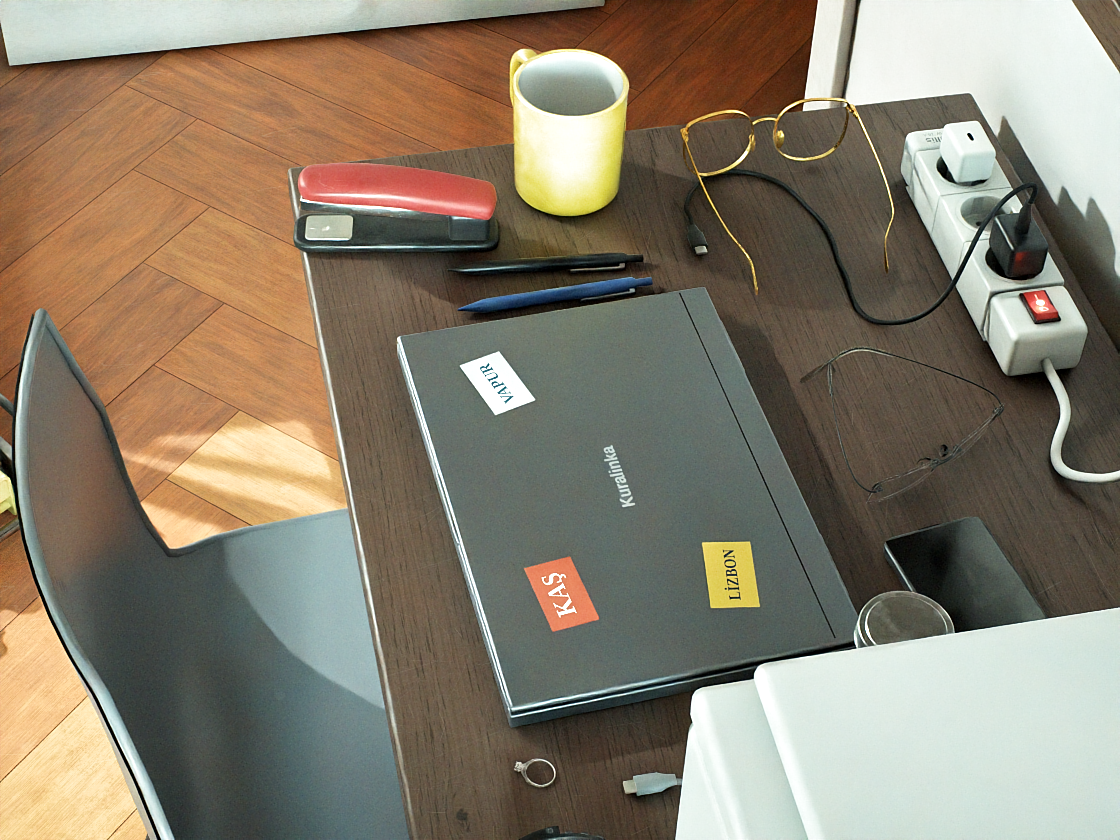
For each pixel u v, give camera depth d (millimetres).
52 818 2024
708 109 2846
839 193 1553
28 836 2009
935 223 1505
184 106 2819
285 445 2382
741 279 1483
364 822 1508
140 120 2796
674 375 1382
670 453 1332
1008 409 1398
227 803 1496
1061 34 1523
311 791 1526
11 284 2560
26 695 2126
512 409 1356
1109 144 1468
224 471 2351
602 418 1352
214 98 2834
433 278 1474
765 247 1508
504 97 2853
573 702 1201
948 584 1277
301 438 2391
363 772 1541
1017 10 1595
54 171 2715
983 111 1689
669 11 3007
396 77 2878
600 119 1461
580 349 1397
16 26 2818
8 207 2662
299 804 1517
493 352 1393
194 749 1513
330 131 2790
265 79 2867
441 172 1480
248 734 1552
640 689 1209
